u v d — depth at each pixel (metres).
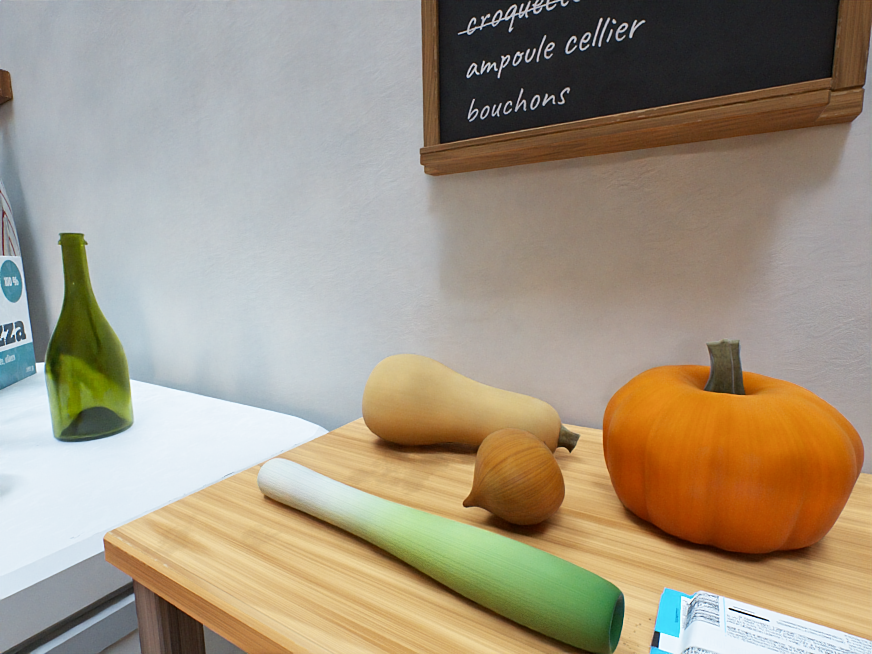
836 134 0.422
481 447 0.357
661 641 0.240
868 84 0.407
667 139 0.457
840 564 0.304
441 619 0.263
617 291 0.537
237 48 0.813
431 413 0.470
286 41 0.752
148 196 1.017
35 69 1.216
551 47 0.522
